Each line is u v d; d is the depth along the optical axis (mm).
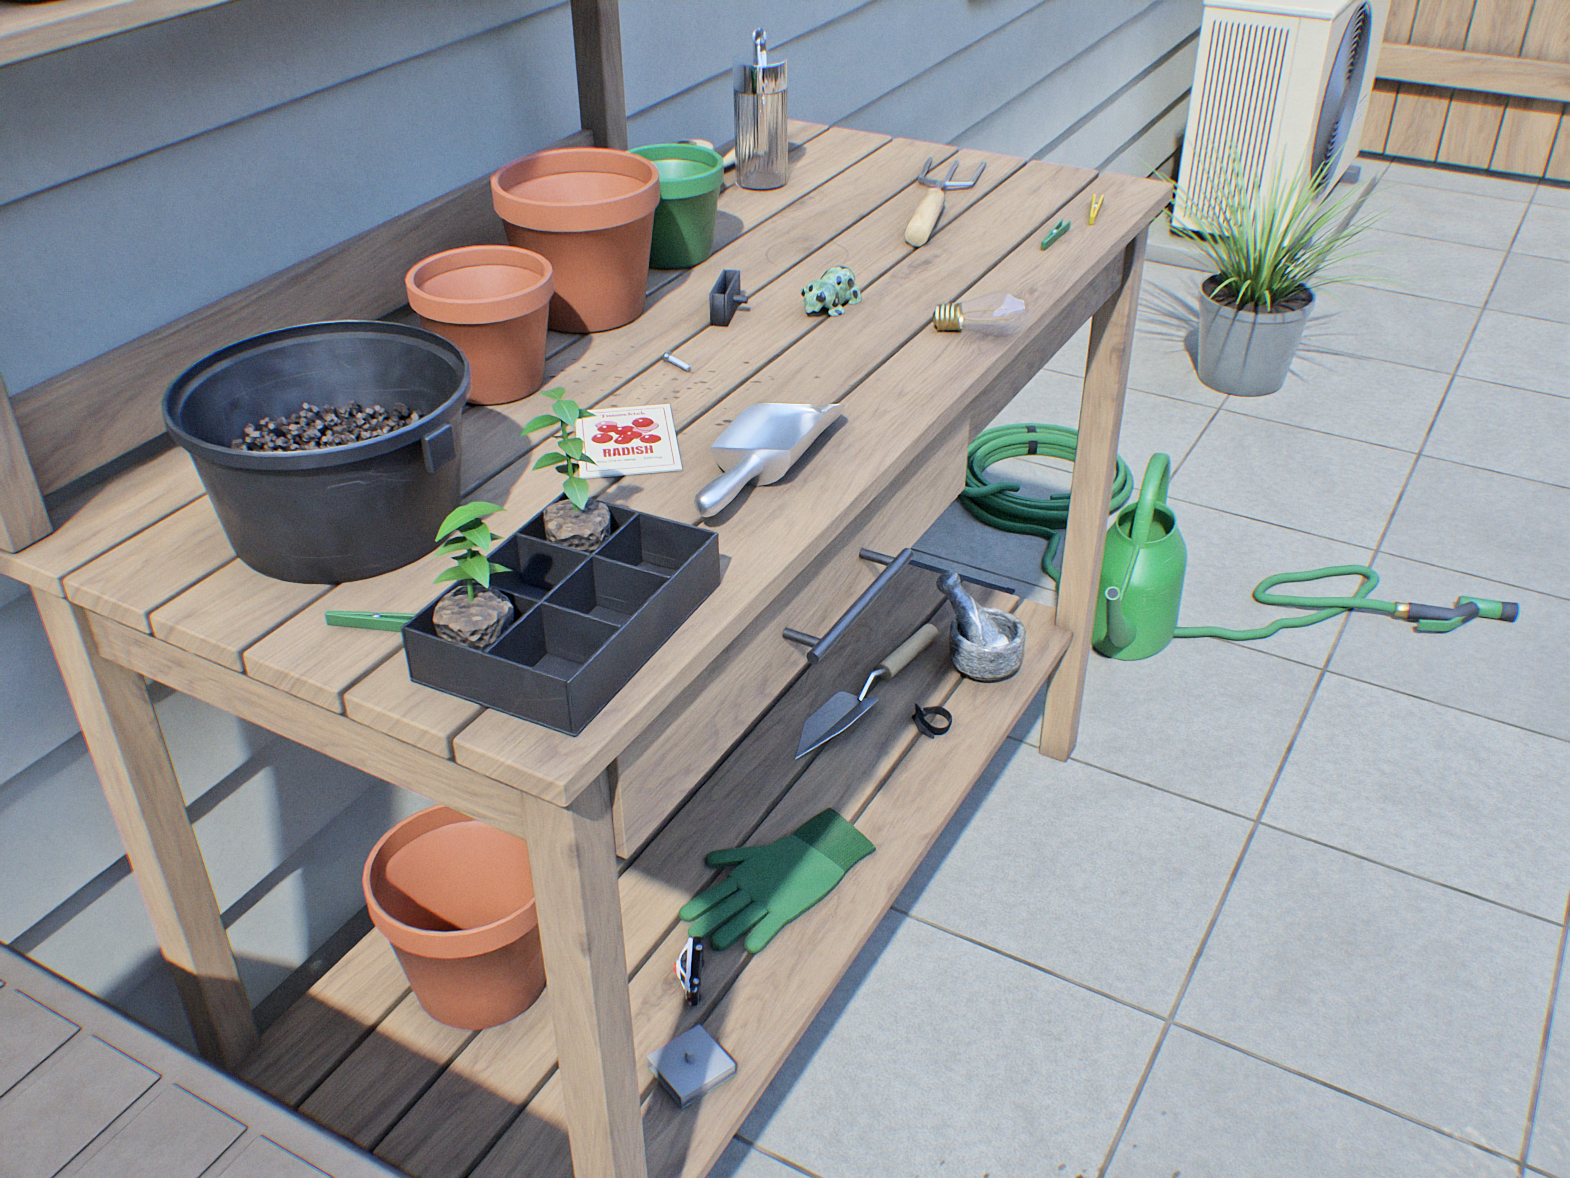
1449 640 2429
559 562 1031
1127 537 2318
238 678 1088
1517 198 4096
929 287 1494
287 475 998
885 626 2071
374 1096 1442
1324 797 2125
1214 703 2302
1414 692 2319
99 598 1062
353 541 1045
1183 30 3730
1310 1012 1811
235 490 1019
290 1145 1014
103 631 1157
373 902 1420
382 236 1368
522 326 1251
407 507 1053
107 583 1072
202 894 1362
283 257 1369
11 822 1288
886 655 2016
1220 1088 1722
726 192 1727
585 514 1040
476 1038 1498
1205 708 2292
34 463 1115
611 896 1023
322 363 1161
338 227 1418
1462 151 4213
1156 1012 1813
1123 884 1989
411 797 1788
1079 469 1922
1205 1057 1758
